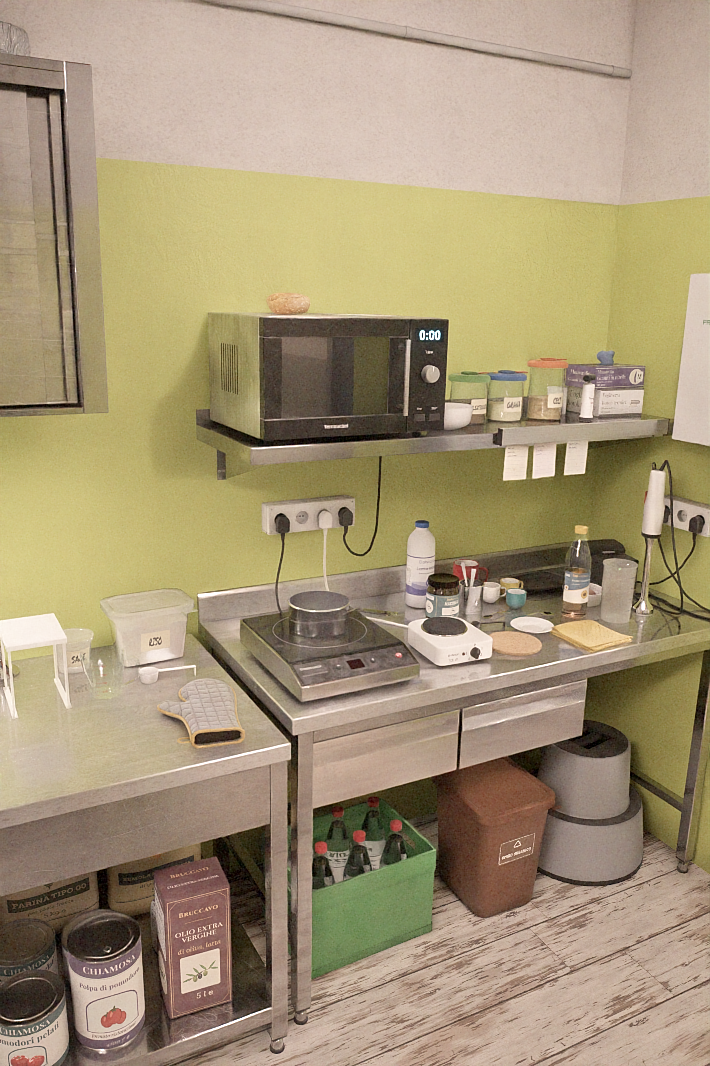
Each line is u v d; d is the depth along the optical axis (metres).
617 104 2.698
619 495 2.931
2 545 2.159
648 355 2.755
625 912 2.573
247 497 2.437
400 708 2.021
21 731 1.877
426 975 2.317
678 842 2.748
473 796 2.501
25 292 1.714
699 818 2.766
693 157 2.525
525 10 2.473
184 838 1.799
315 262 2.363
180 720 1.943
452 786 2.545
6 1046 1.782
